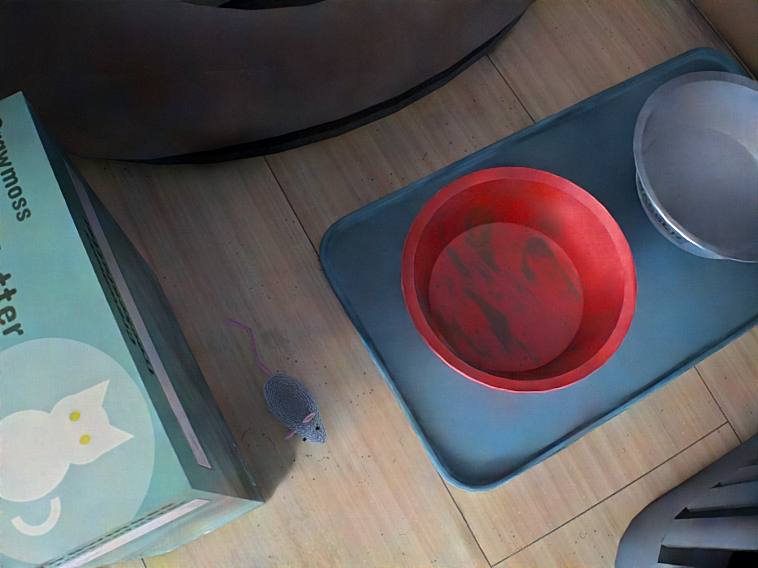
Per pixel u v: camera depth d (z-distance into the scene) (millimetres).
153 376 279
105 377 250
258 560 452
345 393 485
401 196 525
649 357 495
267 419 479
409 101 540
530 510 465
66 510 236
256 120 464
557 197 482
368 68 467
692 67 568
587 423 480
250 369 489
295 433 477
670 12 587
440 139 544
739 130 534
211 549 453
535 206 496
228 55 430
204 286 506
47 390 248
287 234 518
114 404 247
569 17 582
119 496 238
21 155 275
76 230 266
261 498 447
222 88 436
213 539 455
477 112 552
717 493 360
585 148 542
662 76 565
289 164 535
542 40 574
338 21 452
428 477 470
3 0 401
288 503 463
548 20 580
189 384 382
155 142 455
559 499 467
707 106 527
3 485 237
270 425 478
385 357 491
